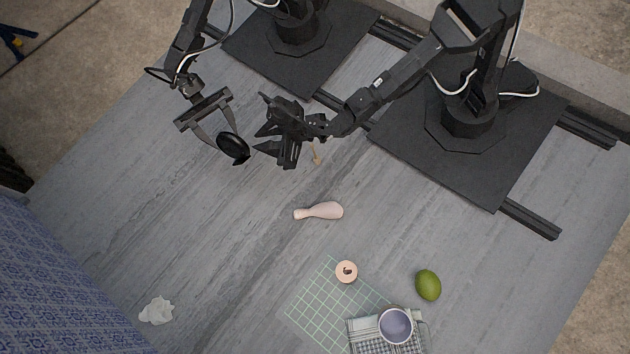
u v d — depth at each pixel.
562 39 1.873
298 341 0.900
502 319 0.847
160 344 0.950
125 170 1.159
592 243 0.874
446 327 0.859
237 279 0.978
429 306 0.881
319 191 1.030
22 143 2.199
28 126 2.239
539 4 1.970
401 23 2.070
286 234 1.001
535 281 0.864
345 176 1.034
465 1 0.604
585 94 1.627
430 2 1.928
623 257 1.481
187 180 1.110
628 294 1.433
